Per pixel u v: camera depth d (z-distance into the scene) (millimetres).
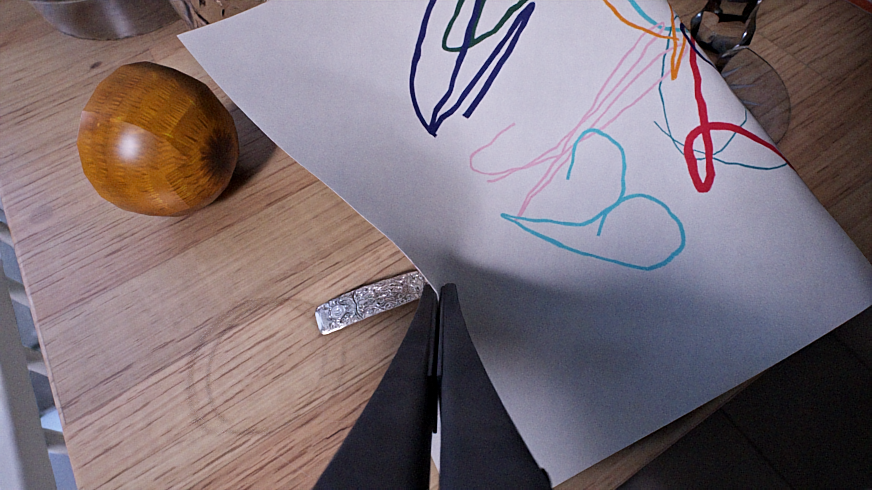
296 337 184
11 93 252
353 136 184
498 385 171
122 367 183
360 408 171
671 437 162
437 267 166
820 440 984
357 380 176
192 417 173
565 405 167
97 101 169
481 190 198
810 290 159
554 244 186
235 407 174
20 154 233
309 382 176
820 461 967
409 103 203
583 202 186
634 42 183
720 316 163
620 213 180
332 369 178
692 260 169
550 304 180
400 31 207
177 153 175
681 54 180
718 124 173
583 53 189
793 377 1042
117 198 181
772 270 162
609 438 161
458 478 87
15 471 264
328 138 179
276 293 193
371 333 184
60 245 209
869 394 1019
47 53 265
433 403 122
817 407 1013
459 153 201
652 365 166
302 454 165
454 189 190
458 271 185
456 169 197
